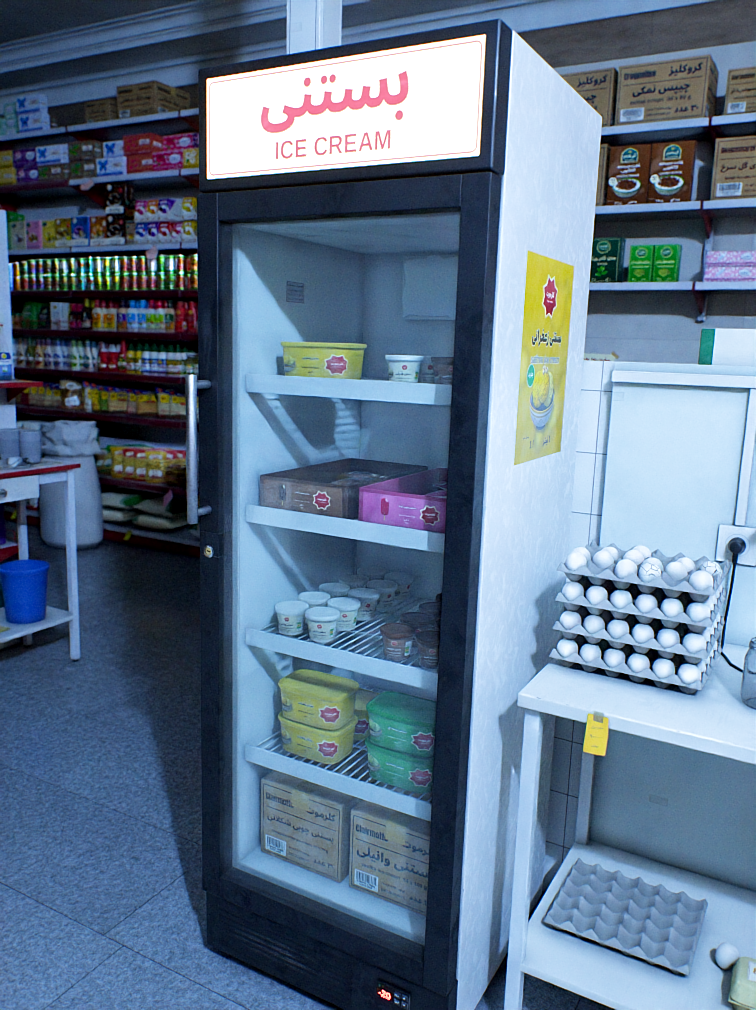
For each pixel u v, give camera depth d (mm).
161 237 5358
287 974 1847
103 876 2265
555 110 1571
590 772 2068
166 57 5520
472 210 1371
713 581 1576
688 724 1471
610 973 1672
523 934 1681
